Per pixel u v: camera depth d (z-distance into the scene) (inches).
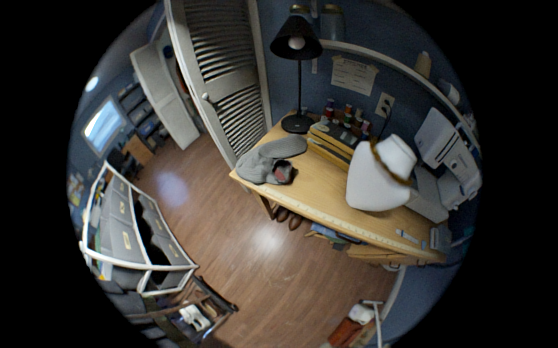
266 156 14.46
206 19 5.12
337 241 17.92
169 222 38.63
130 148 48.52
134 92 38.32
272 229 36.95
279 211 38.73
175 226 37.68
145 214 28.52
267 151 14.99
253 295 23.58
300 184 13.08
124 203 17.26
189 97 55.12
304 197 12.14
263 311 19.72
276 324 16.09
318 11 5.14
